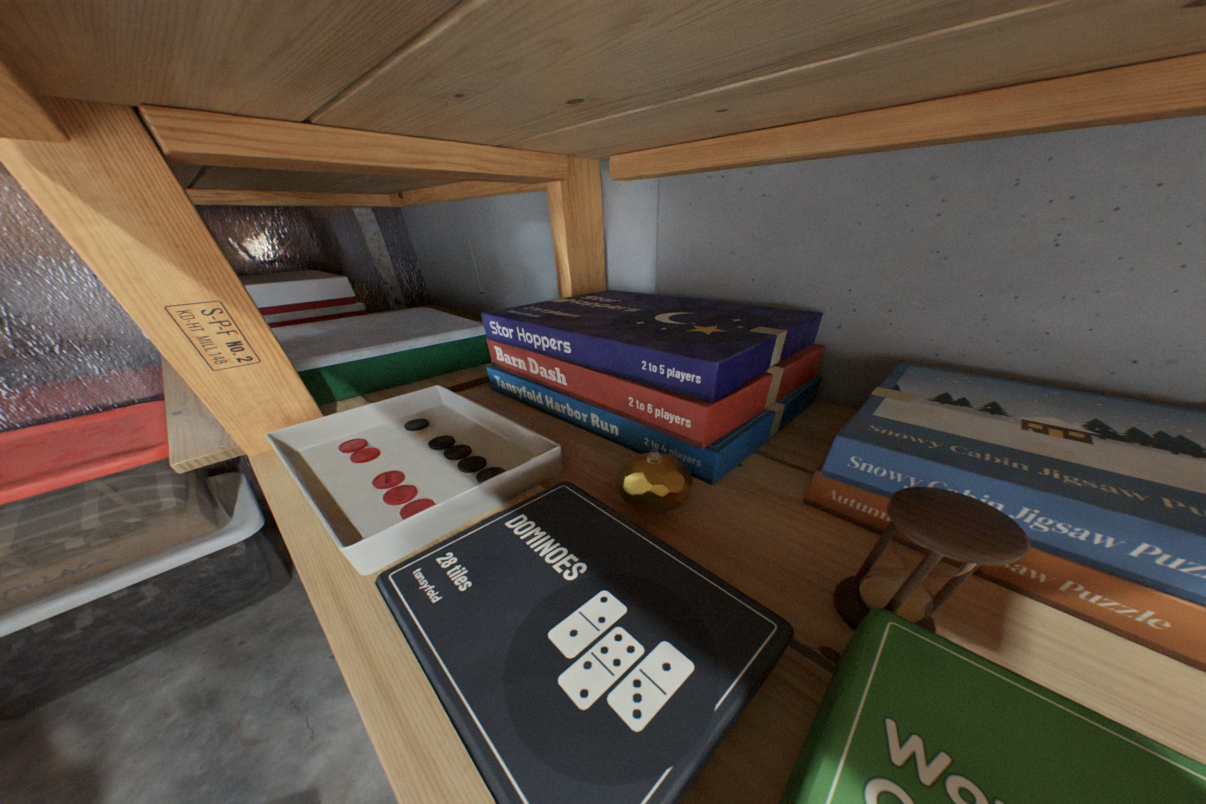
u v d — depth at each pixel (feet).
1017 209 1.174
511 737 0.561
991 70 0.896
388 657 0.785
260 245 3.290
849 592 0.868
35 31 0.630
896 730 0.525
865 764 0.493
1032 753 0.500
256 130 1.122
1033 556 0.828
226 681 2.825
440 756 0.636
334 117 1.145
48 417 2.886
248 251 3.255
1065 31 0.713
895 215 1.369
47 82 0.837
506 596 0.775
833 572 0.950
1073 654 0.761
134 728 2.567
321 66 0.789
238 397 1.411
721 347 1.185
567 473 1.354
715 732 0.562
